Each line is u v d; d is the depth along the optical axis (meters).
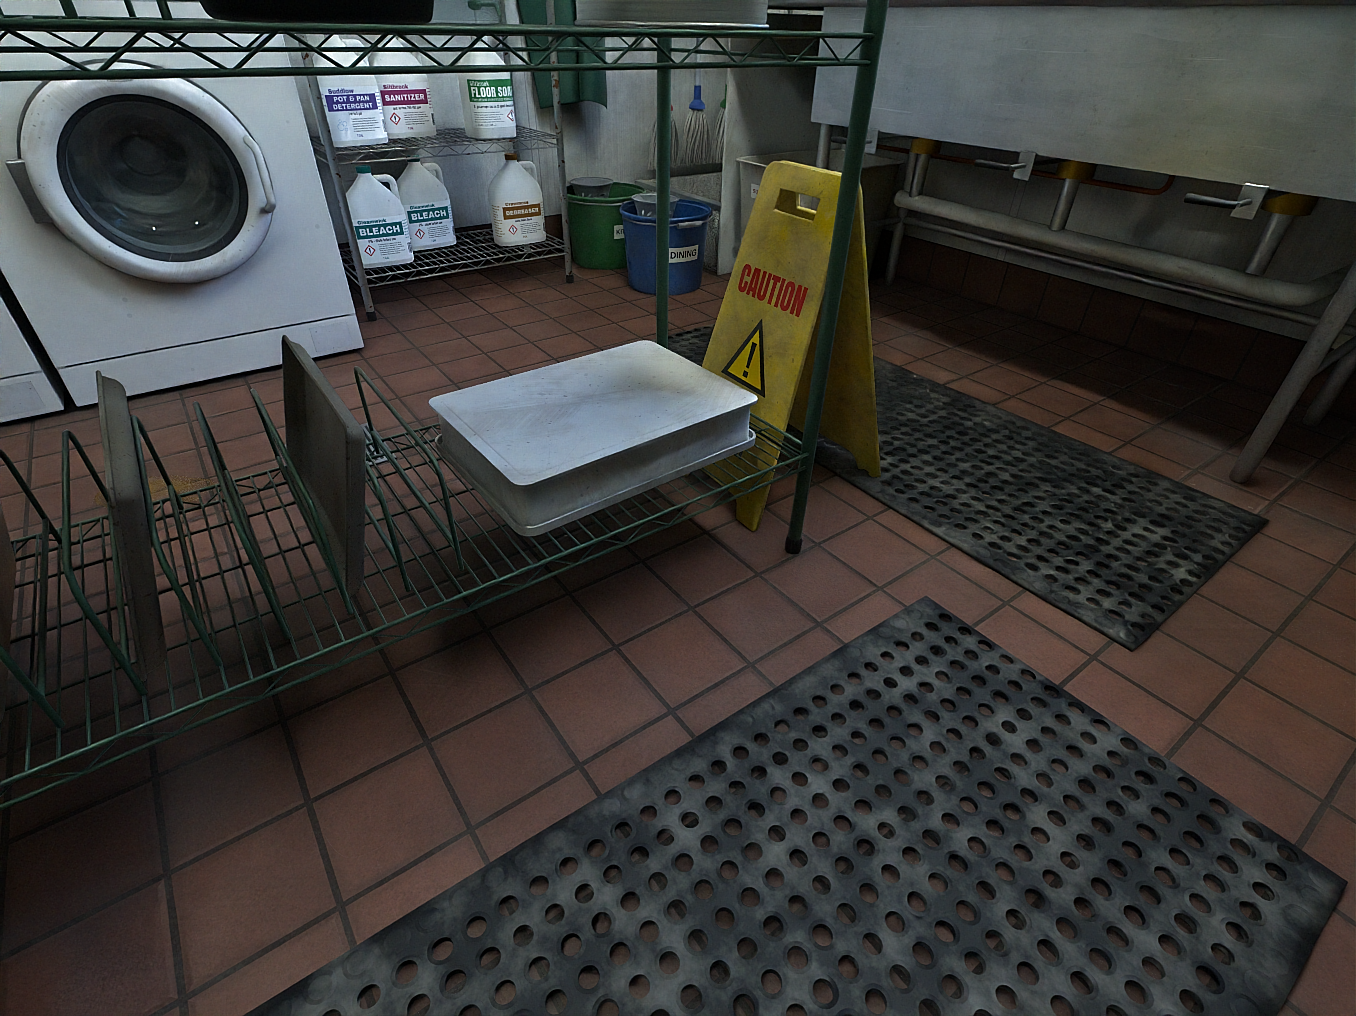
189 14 1.444
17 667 0.630
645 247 2.370
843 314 1.275
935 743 0.938
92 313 1.588
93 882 0.769
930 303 2.447
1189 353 2.010
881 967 0.705
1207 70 1.296
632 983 0.698
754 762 0.898
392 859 0.796
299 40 0.500
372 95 1.998
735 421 1.116
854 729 0.943
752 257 1.253
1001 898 0.763
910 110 1.799
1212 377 1.961
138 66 1.417
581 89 2.485
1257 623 1.142
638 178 2.954
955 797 0.862
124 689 0.989
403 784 0.874
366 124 2.019
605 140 2.784
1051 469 1.514
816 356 1.051
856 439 1.458
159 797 0.854
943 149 2.404
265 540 1.275
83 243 1.488
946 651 1.065
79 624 1.092
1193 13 1.285
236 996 0.682
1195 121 1.336
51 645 1.055
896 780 0.891
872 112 1.890
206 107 1.497
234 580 1.183
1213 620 1.146
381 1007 0.668
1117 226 2.051
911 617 1.125
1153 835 0.835
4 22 0.414
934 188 2.480
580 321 2.237
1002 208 2.307
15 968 0.699
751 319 1.269
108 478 0.634
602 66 0.636
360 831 0.823
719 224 2.571
